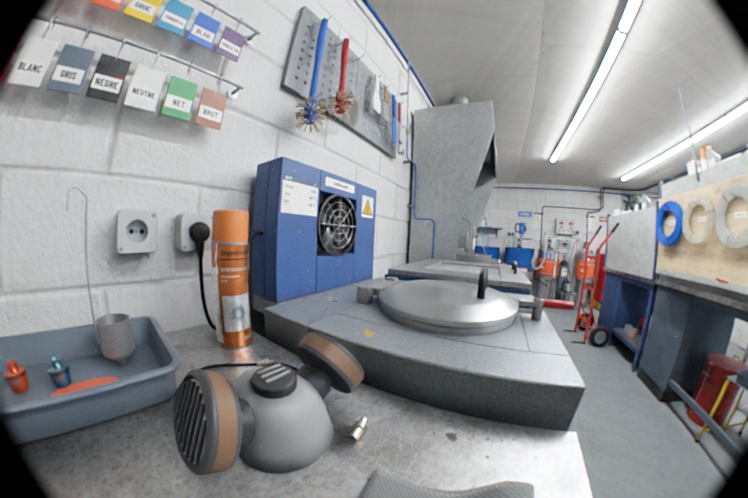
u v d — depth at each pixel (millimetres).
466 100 1694
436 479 140
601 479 501
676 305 876
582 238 3643
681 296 835
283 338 402
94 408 96
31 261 118
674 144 1216
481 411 236
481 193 2310
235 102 438
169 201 349
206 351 307
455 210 1314
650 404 810
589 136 1798
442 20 916
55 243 158
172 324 360
